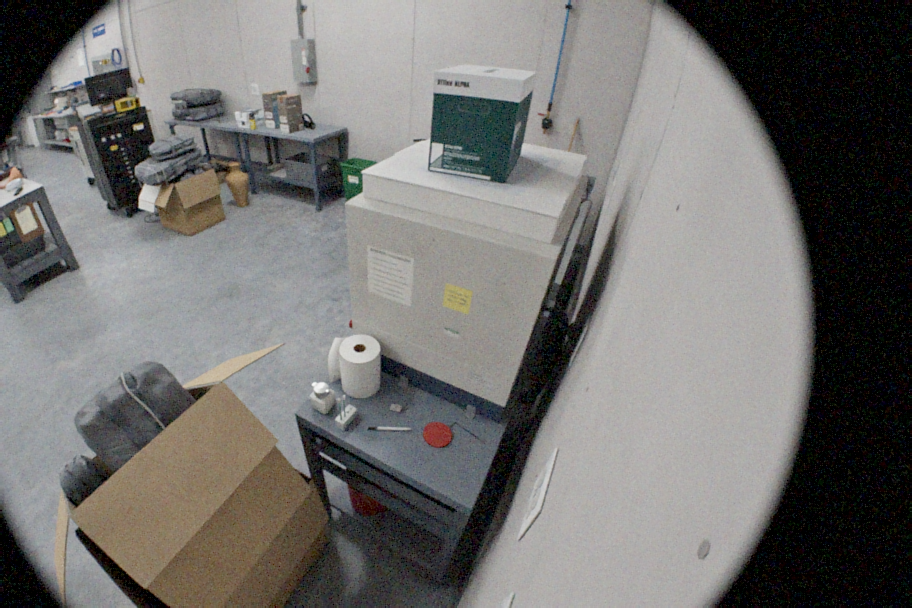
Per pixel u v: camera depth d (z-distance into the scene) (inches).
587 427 19.19
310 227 159.87
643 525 8.12
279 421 84.66
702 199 12.18
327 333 107.90
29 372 92.95
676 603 5.27
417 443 44.49
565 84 116.25
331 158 172.78
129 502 32.28
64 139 273.00
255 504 41.80
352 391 48.73
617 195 56.52
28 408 83.68
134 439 37.65
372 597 58.34
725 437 6.14
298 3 140.84
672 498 7.29
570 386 32.97
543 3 105.09
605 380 19.20
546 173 39.91
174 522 33.95
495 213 34.05
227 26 165.66
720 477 5.79
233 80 183.21
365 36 139.37
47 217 117.88
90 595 54.24
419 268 39.13
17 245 114.07
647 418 10.85
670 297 12.79
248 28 161.22
